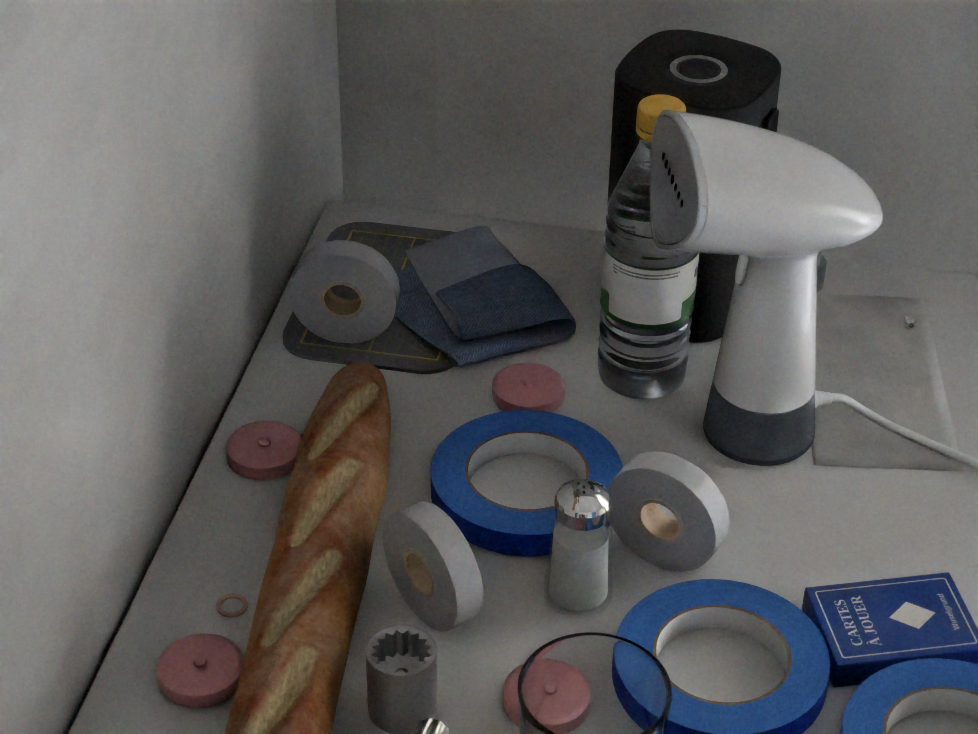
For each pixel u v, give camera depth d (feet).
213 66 3.929
